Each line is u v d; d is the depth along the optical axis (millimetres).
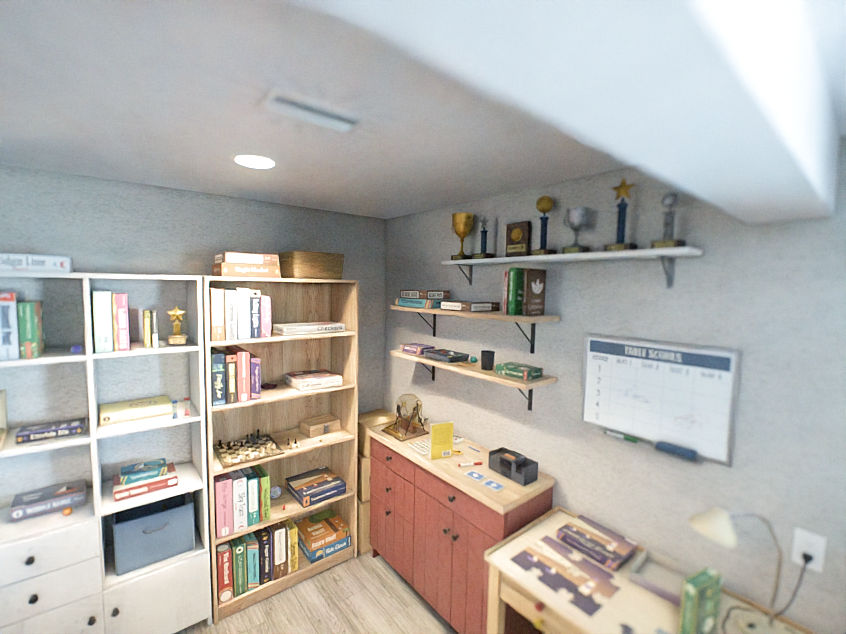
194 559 1919
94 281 1868
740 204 999
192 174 1802
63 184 1791
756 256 1264
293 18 727
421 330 2661
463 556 1842
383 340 3013
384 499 2376
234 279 1955
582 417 1750
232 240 2276
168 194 2058
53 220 1779
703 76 405
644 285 1539
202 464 1933
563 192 1800
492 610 1516
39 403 1771
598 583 1372
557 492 1875
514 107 1076
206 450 1982
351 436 2464
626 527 1622
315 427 2438
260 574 2172
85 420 1739
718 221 1342
